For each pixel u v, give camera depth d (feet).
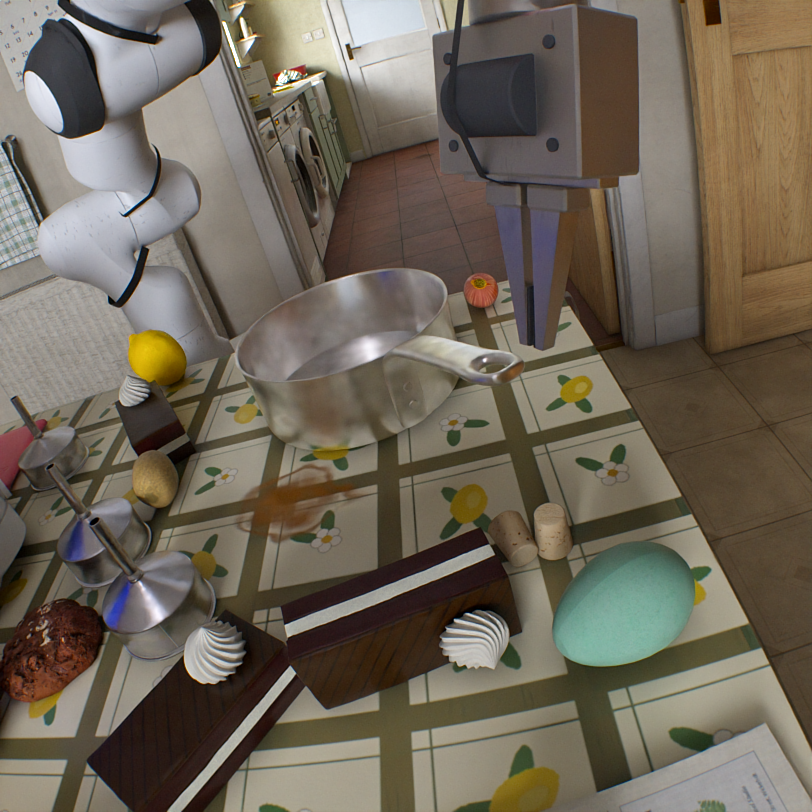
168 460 1.687
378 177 15.513
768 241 5.062
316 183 11.322
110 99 1.653
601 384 1.646
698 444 4.758
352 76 16.842
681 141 4.968
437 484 1.490
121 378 5.625
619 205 5.290
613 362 6.021
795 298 5.341
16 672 1.202
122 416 1.947
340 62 16.547
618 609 0.881
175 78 1.819
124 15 1.445
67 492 1.438
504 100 0.781
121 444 2.091
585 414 1.559
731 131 4.471
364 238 11.376
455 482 1.479
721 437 4.743
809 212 4.908
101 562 1.442
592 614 0.898
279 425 1.732
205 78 4.466
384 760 0.945
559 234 0.921
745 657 0.909
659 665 0.957
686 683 0.908
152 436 1.795
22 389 5.629
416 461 1.594
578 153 0.777
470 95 0.827
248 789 0.938
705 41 4.075
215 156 4.877
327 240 11.659
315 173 11.190
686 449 4.752
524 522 1.243
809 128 4.483
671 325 5.932
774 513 3.966
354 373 1.554
